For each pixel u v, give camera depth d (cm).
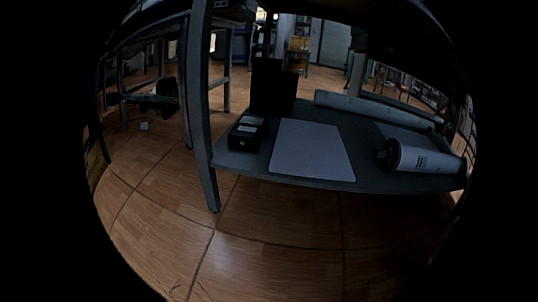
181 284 24.0
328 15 67.5
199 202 52.2
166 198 49.6
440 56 46.6
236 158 42.2
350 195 63.0
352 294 26.4
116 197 39.1
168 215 43.8
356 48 99.6
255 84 61.0
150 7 47.3
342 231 48.1
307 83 241.2
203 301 21.4
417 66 76.0
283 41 242.6
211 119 107.8
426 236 38.1
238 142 43.8
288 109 63.7
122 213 34.9
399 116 76.1
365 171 42.6
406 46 64.9
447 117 75.3
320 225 50.3
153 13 47.7
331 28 488.7
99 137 43.8
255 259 38.0
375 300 20.6
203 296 23.1
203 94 31.3
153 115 105.1
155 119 99.9
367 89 297.8
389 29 60.4
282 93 61.2
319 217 53.2
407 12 27.6
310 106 82.9
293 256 40.0
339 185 37.4
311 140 52.3
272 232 46.9
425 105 362.6
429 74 75.4
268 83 60.1
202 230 43.0
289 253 40.8
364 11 49.3
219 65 344.2
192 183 59.1
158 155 68.8
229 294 26.4
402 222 48.6
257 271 34.6
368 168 43.9
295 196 61.1
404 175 41.7
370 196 62.5
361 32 86.5
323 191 64.4
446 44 24.4
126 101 126.6
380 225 49.0
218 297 24.5
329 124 66.8
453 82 60.8
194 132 34.6
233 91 167.3
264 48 80.4
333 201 60.0
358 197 62.1
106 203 32.6
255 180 66.1
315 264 37.6
